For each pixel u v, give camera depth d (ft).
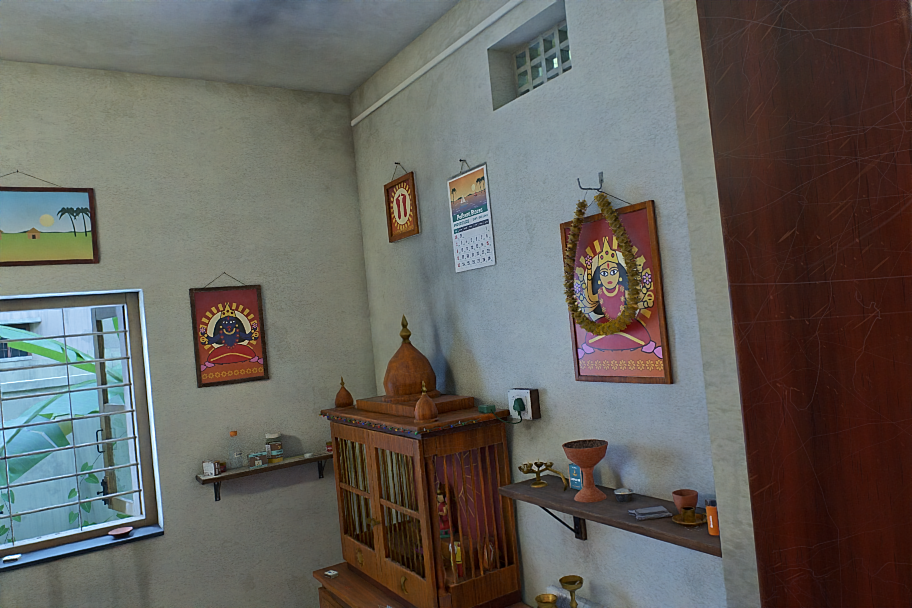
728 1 0.982
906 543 0.825
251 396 9.486
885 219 0.822
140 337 9.161
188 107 9.306
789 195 0.925
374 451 7.939
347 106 10.636
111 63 8.577
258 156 9.796
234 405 9.350
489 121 7.535
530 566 7.462
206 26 7.847
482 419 7.275
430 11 8.050
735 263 1.005
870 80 0.825
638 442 5.976
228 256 9.457
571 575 6.529
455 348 8.482
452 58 8.081
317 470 9.929
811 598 0.936
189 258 9.169
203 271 9.257
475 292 8.012
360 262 10.560
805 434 0.929
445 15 8.146
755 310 0.982
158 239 8.970
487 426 7.461
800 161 0.908
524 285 7.207
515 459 7.563
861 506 0.870
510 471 7.661
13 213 8.064
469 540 7.249
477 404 8.144
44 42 7.804
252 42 8.404
